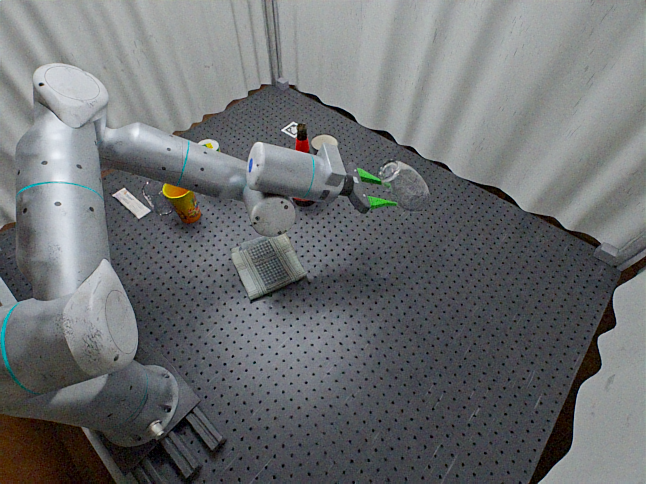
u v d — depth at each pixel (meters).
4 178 0.971
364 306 0.890
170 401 0.704
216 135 1.293
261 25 1.306
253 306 0.888
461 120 1.068
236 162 0.756
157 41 1.059
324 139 1.080
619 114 0.783
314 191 0.705
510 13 0.819
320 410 0.747
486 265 0.966
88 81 0.553
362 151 1.246
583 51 0.768
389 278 0.939
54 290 0.403
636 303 0.825
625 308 0.854
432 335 0.846
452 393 0.769
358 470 0.685
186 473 0.655
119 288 0.460
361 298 0.904
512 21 0.825
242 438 0.726
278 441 0.713
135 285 0.922
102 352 0.389
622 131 0.805
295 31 1.289
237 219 1.057
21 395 0.387
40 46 0.868
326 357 0.813
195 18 1.102
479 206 1.094
